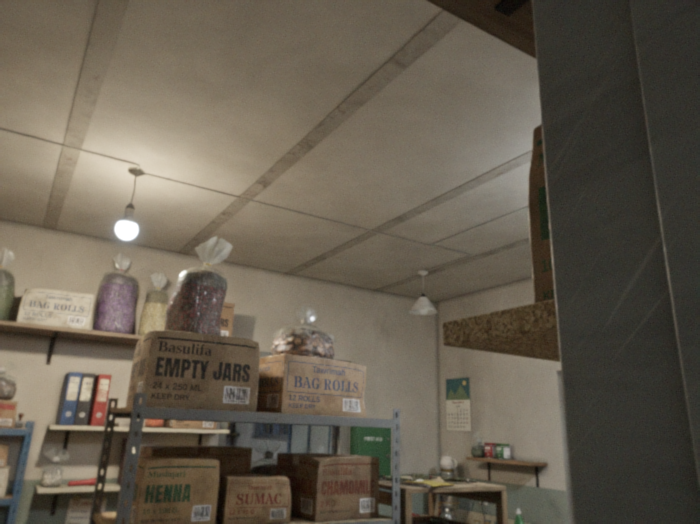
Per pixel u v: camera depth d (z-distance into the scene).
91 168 2.752
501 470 4.264
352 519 2.068
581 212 0.195
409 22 1.693
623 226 0.180
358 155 2.520
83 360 3.565
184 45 1.834
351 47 1.812
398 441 2.203
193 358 1.904
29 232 3.576
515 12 0.688
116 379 3.641
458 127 2.261
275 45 1.816
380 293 4.954
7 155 2.652
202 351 1.925
